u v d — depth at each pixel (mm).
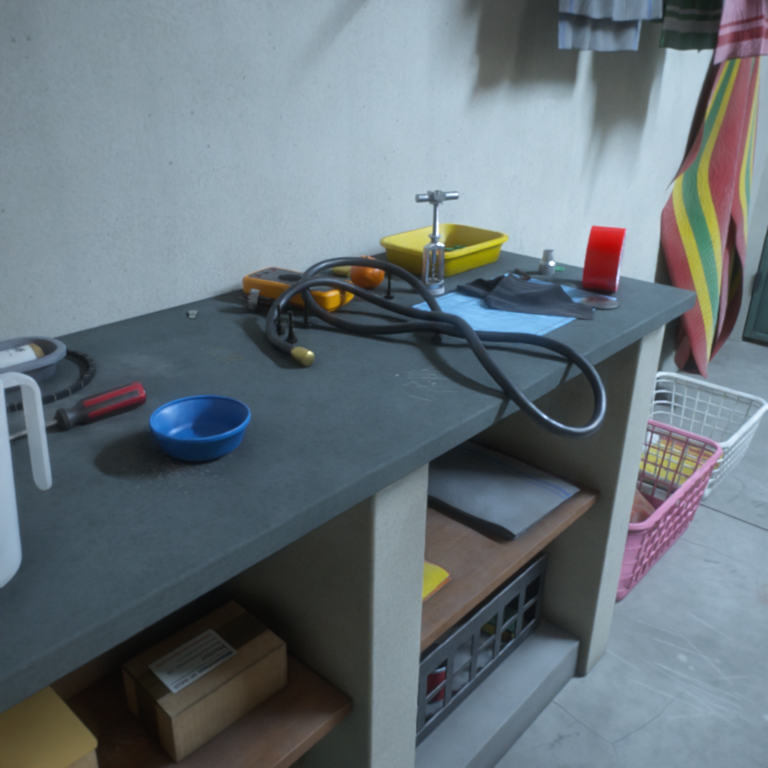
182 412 786
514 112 1716
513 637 1534
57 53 939
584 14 1528
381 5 1319
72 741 749
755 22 1783
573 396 1406
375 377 935
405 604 932
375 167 1425
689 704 1543
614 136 2115
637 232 2427
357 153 1378
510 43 1630
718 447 2012
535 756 1421
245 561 628
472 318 1143
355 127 1356
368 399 877
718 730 1487
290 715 936
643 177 2339
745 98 2429
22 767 718
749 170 2616
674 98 2340
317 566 926
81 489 689
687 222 2559
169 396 873
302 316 1140
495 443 1571
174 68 1061
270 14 1154
